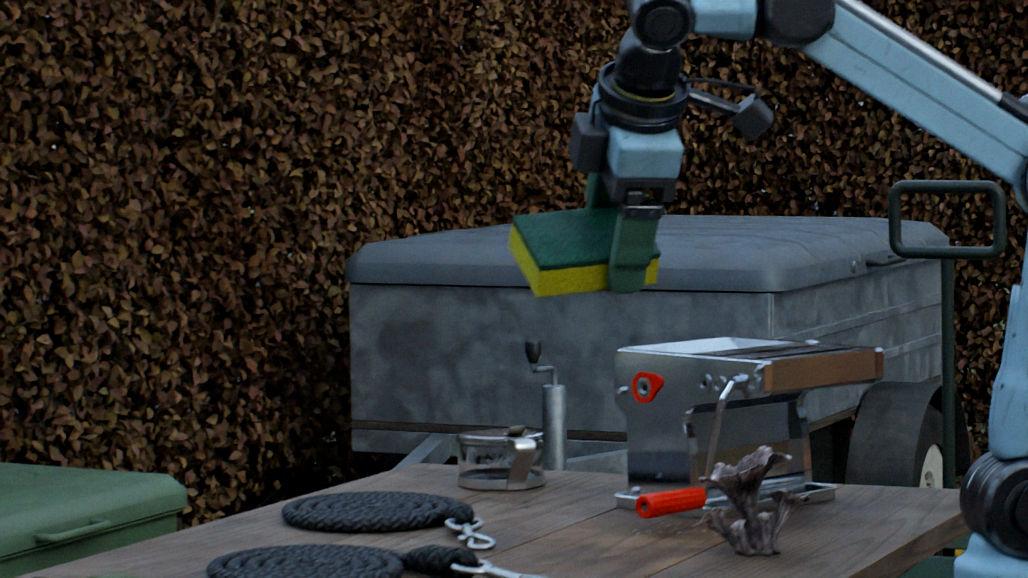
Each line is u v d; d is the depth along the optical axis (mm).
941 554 6284
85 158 5279
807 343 2768
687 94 1956
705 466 2601
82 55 5806
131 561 2357
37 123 5139
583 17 7904
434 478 2918
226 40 6204
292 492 6823
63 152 5212
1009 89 7974
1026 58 7928
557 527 2585
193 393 5729
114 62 5471
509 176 7392
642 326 5587
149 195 6037
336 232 6486
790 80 8669
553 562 2386
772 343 2801
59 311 6257
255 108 6044
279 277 6136
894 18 8122
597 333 5621
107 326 5659
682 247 5601
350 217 6425
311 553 2319
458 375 5731
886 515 2663
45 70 5149
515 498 2774
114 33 5508
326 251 6306
